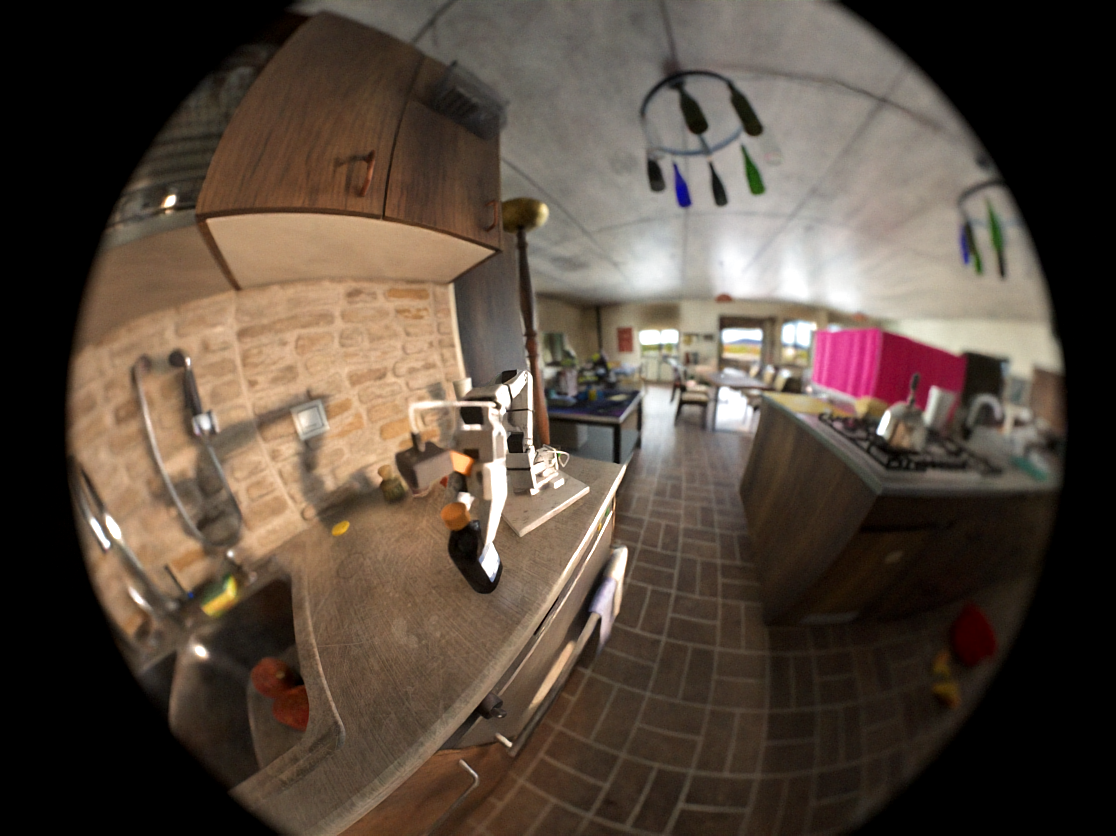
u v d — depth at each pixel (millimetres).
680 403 2782
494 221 372
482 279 899
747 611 580
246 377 139
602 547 493
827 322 3082
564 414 1614
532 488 379
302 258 152
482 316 950
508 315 1109
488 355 1026
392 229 232
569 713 355
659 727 249
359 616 142
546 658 266
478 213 356
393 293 444
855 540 212
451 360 678
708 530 1152
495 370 1083
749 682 280
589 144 696
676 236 1927
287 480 238
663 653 542
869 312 1732
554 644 292
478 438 216
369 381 439
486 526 208
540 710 171
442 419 679
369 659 95
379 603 173
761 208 935
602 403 1698
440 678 106
